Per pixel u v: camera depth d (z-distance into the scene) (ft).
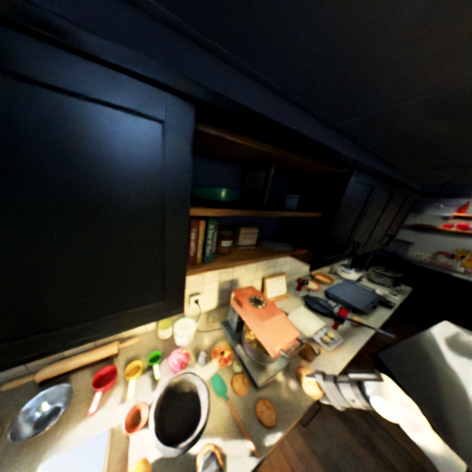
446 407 3.230
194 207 1.573
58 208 0.869
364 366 4.613
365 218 3.279
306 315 3.378
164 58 1.569
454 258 7.783
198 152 1.903
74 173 0.847
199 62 1.719
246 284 3.769
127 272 1.205
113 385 1.982
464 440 2.875
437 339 3.902
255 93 2.152
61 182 0.836
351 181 2.368
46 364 2.125
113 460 1.440
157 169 1.037
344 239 3.203
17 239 0.836
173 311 1.574
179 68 1.655
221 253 2.268
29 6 0.575
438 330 3.981
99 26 1.301
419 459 2.963
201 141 1.493
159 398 1.685
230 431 1.680
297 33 1.457
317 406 3.609
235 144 1.494
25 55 0.630
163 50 1.543
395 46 1.496
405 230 9.419
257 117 1.184
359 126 3.028
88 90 0.747
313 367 2.412
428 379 3.641
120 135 0.881
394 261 8.426
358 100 2.295
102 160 0.884
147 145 0.960
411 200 4.703
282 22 1.378
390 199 3.616
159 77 0.825
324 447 3.008
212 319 3.048
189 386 1.901
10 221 0.798
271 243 3.085
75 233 0.950
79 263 1.022
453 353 3.570
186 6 1.322
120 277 1.193
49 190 0.825
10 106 0.670
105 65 0.747
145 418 1.676
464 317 6.645
